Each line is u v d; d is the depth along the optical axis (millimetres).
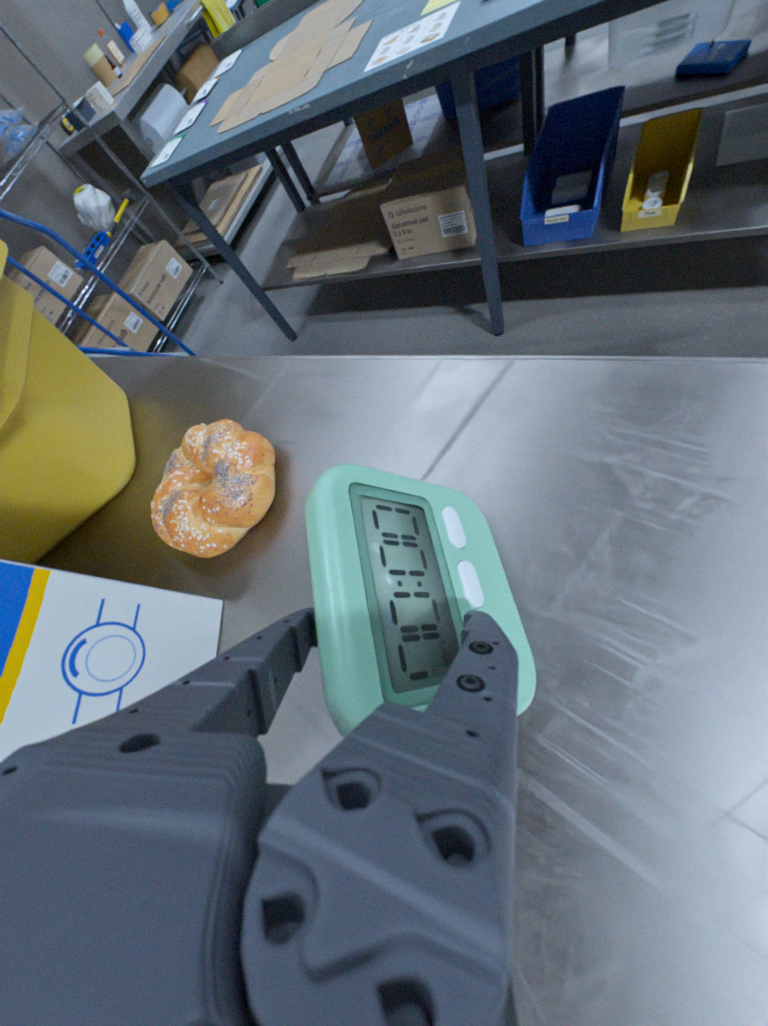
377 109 1537
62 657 130
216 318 2459
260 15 1255
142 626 159
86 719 133
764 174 938
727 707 109
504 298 1525
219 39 1357
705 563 123
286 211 2578
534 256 1172
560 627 134
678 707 114
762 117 995
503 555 151
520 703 113
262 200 2803
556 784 119
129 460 276
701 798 105
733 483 127
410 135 1631
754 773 102
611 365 160
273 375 255
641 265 1321
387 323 1761
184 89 2165
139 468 285
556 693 128
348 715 82
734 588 118
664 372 149
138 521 262
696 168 1026
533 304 1455
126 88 1889
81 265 1971
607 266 1377
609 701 121
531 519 151
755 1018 88
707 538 125
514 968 108
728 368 140
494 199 1319
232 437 213
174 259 2352
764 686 107
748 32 1114
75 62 2133
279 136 1060
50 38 2023
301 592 185
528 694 117
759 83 1053
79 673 134
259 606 193
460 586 121
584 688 125
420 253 1367
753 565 118
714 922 96
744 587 117
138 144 1967
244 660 79
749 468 127
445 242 1298
